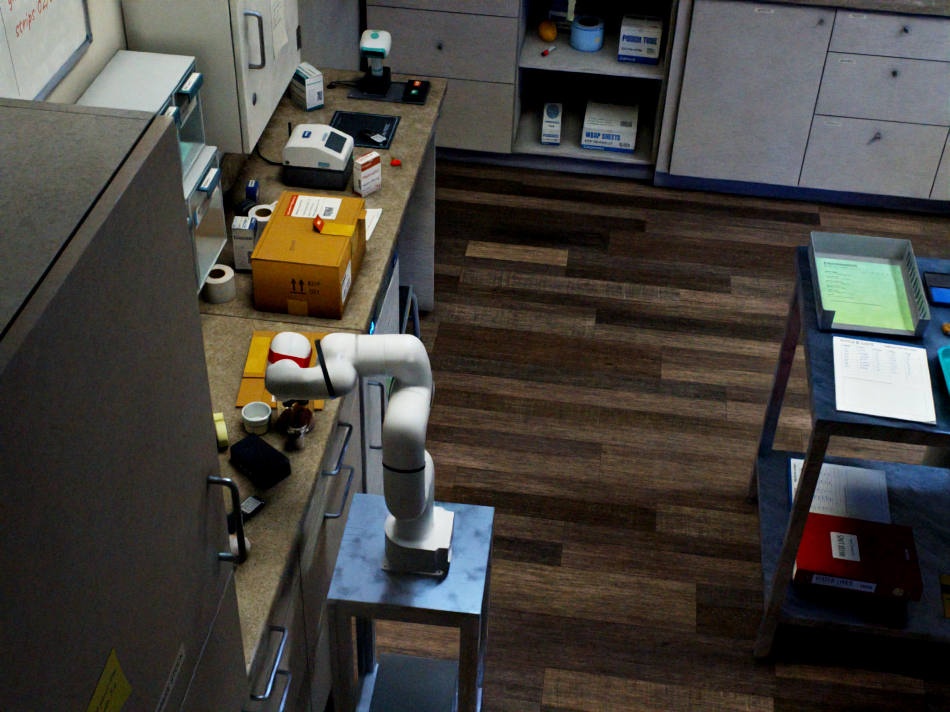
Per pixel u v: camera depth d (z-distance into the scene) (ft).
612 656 11.159
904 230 16.698
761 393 14.016
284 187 11.419
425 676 9.937
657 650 11.225
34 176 3.924
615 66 16.542
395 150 11.994
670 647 11.255
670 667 11.085
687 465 13.083
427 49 16.490
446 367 14.201
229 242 10.709
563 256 15.984
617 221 16.655
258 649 7.477
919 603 10.885
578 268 15.788
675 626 11.440
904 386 9.511
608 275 15.690
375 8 16.234
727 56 15.838
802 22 15.437
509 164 17.649
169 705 4.937
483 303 15.158
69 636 3.839
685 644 11.286
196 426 4.891
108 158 4.021
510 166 17.671
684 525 12.419
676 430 13.498
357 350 7.665
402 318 13.555
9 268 3.542
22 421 3.350
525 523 12.375
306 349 7.781
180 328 4.569
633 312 15.110
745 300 15.368
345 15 15.567
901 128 16.119
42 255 3.595
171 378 4.530
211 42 8.632
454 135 17.222
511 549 12.104
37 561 3.544
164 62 8.465
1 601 3.343
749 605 11.657
